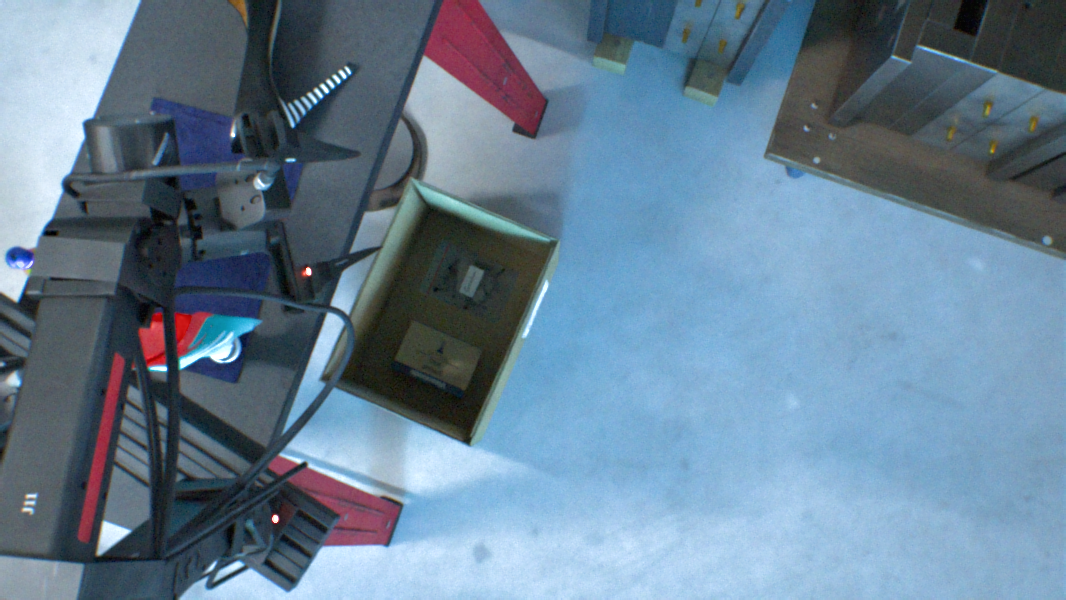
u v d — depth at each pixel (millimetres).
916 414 1607
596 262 1634
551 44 1673
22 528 548
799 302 1626
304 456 1603
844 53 1513
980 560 1583
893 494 1594
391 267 1499
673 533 1589
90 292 605
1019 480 1596
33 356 592
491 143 1655
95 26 1679
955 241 1636
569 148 1654
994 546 1585
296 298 742
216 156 1037
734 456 1601
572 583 1581
